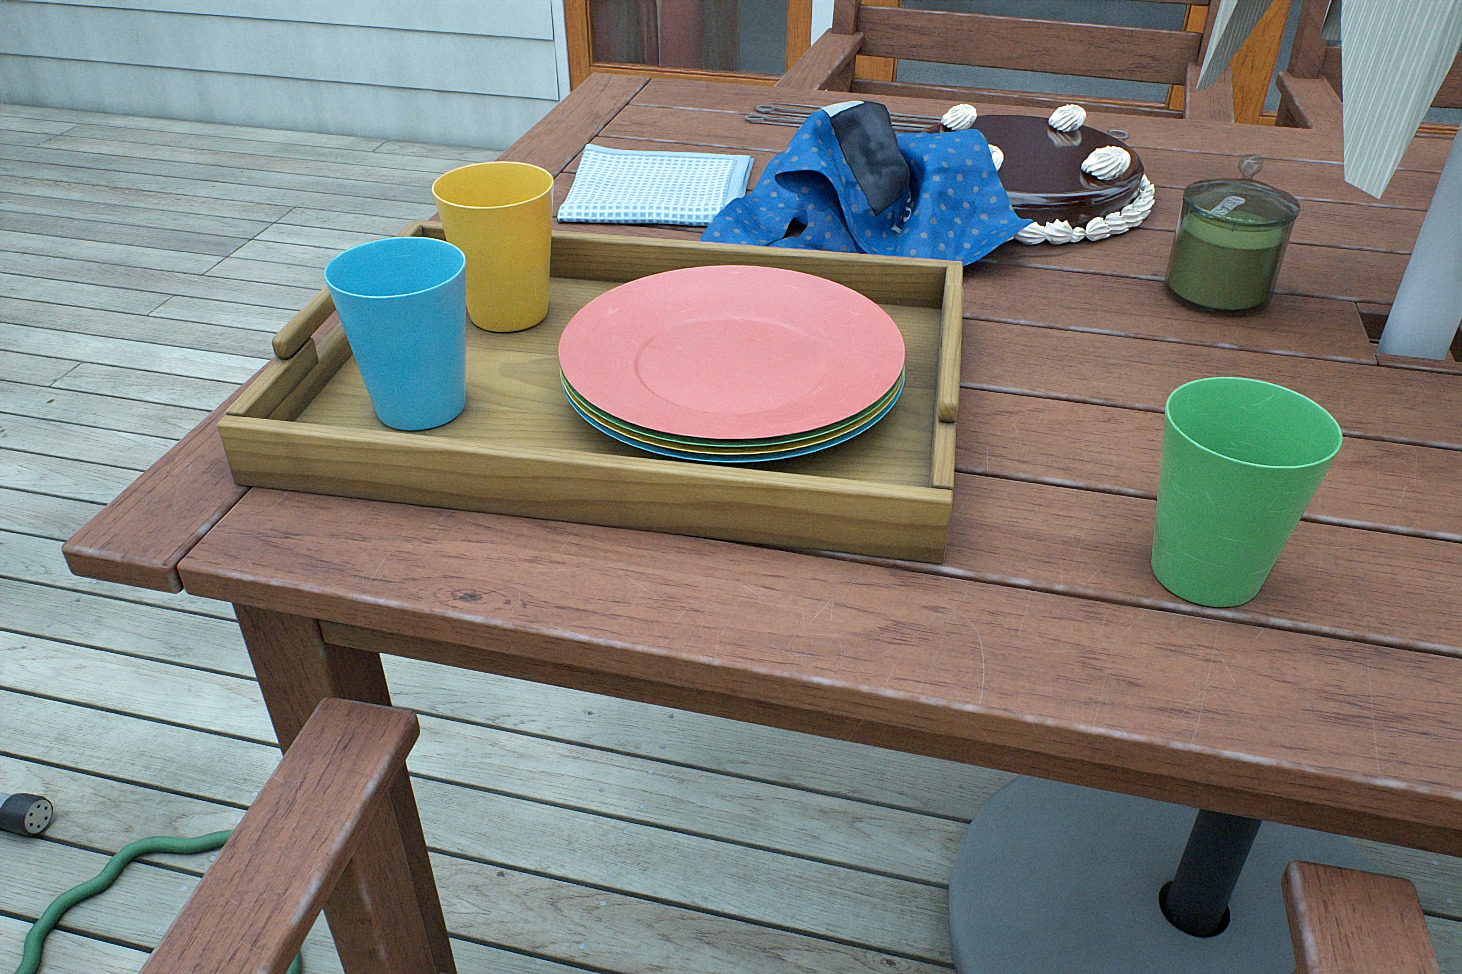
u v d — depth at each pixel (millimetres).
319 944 1253
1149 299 853
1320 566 611
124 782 1441
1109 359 783
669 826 1379
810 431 648
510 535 632
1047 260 905
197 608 1681
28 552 1783
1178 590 588
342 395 730
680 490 613
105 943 1254
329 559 616
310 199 2878
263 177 2993
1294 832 1296
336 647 709
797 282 783
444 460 630
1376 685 542
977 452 695
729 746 1474
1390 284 872
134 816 1388
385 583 600
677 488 613
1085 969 1155
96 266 2578
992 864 1266
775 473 606
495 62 3007
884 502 595
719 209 950
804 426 641
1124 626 574
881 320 739
